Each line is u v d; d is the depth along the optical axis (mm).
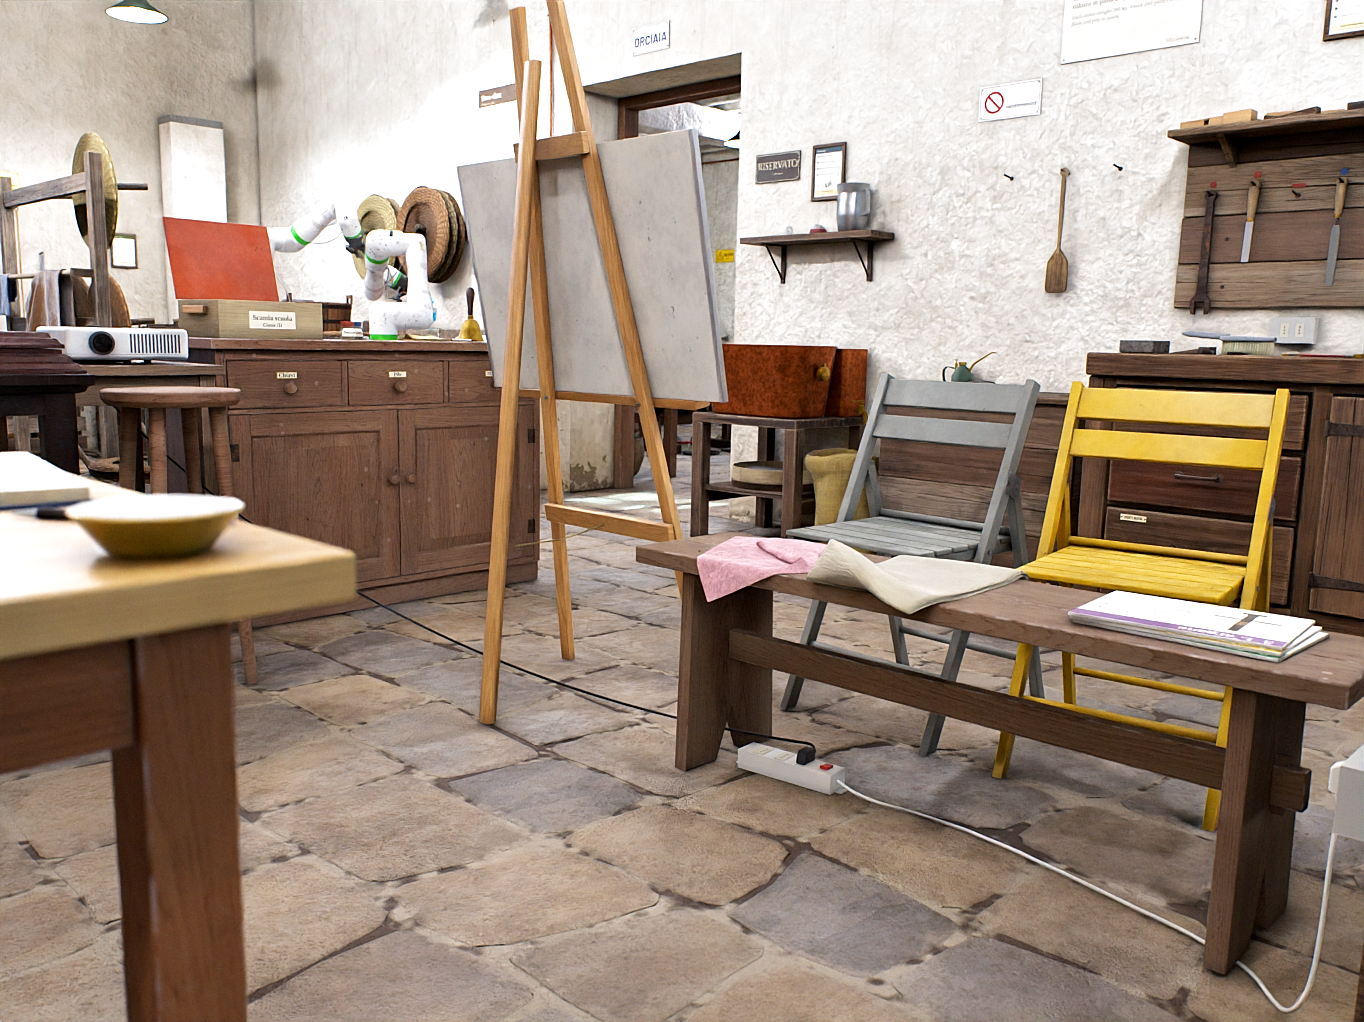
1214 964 1590
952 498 4153
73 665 583
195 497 656
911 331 4772
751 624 2397
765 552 2255
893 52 4701
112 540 583
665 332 2467
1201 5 3847
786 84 5098
